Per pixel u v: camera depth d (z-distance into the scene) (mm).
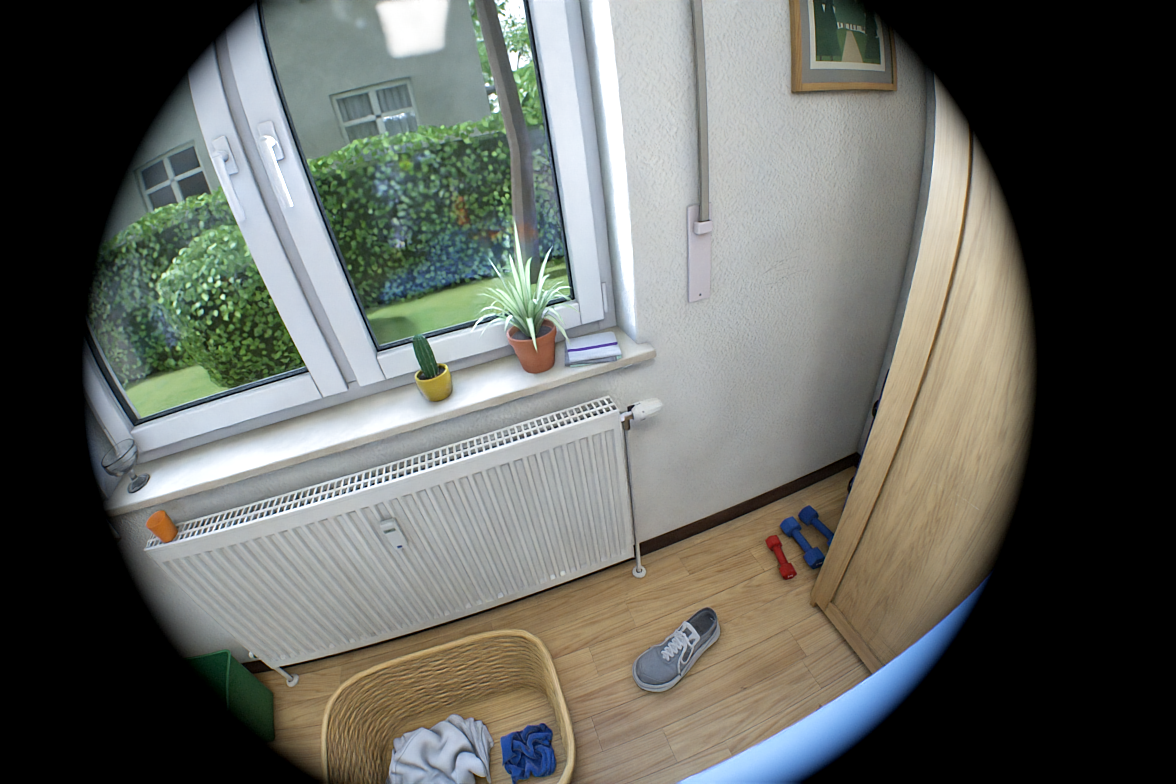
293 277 835
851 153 942
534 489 1033
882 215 1061
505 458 959
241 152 699
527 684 1129
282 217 794
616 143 817
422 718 1087
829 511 1460
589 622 1284
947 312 595
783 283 1072
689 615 1248
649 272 946
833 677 1002
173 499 821
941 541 688
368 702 994
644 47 717
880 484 815
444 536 1034
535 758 953
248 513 872
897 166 998
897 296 1234
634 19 689
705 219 894
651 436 1200
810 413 1372
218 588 917
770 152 885
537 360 965
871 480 838
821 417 1404
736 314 1076
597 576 1418
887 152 969
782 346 1180
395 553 1017
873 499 843
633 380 1083
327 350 929
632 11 681
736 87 796
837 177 964
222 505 914
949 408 630
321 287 861
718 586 1310
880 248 1116
